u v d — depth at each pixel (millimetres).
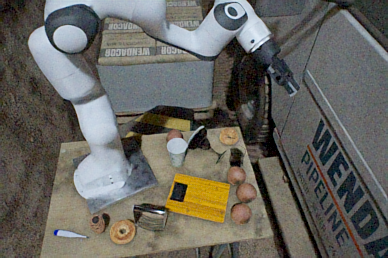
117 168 1113
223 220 1080
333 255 1193
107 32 2295
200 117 2527
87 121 875
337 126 1076
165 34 807
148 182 1180
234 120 2535
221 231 1073
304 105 1319
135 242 1042
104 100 938
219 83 2846
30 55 2092
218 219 1082
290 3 948
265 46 853
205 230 1075
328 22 1083
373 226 942
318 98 1187
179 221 1095
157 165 1254
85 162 1129
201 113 2558
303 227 1508
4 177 1545
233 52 3183
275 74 832
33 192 1672
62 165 1246
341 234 1123
